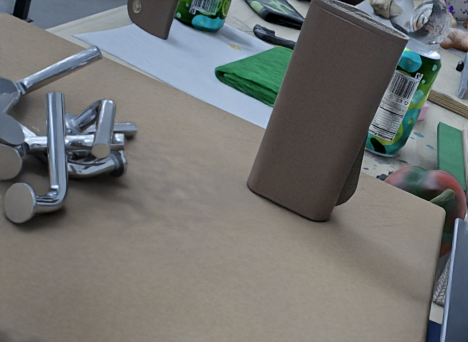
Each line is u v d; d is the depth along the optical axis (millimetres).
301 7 1255
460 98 1096
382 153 816
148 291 314
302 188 420
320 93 401
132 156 405
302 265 382
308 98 403
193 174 416
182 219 372
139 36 825
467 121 1077
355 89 398
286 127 410
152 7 833
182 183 403
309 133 409
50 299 286
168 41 850
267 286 353
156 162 411
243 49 937
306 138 411
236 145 471
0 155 333
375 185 508
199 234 367
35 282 290
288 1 1254
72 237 324
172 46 842
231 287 341
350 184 434
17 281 286
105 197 361
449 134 936
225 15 941
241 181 433
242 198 416
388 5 1438
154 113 462
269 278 360
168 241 351
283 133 412
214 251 360
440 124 958
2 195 328
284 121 410
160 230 356
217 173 429
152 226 356
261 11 1090
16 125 339
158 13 834
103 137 344
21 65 443
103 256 321
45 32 499
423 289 413
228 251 365
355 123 405
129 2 848
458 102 1079
